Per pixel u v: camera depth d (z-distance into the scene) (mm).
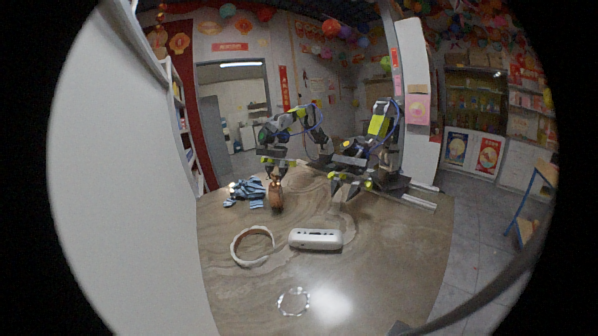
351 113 3629
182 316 95
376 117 502
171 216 287
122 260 60
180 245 260
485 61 731
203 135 1762
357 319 171
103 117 80
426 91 903
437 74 1738
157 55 699
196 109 1620
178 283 154
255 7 1556
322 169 833
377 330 134
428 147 1049
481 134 1157
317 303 225
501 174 862
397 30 860
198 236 434
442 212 373
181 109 1486
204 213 577
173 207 327
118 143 123
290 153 2738
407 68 969
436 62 1652
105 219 60
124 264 60
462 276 428
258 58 1957
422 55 801
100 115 72
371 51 2665
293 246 379
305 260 347
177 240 258
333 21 1507
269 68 2117
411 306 155
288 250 386
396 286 216
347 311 194
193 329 90
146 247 125
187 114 1556
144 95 245
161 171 319
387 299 194
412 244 310
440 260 223
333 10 2547
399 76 1035
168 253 184
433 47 1546
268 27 1873
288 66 2308
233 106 4731
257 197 652
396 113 473
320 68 2732
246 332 153
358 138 521
